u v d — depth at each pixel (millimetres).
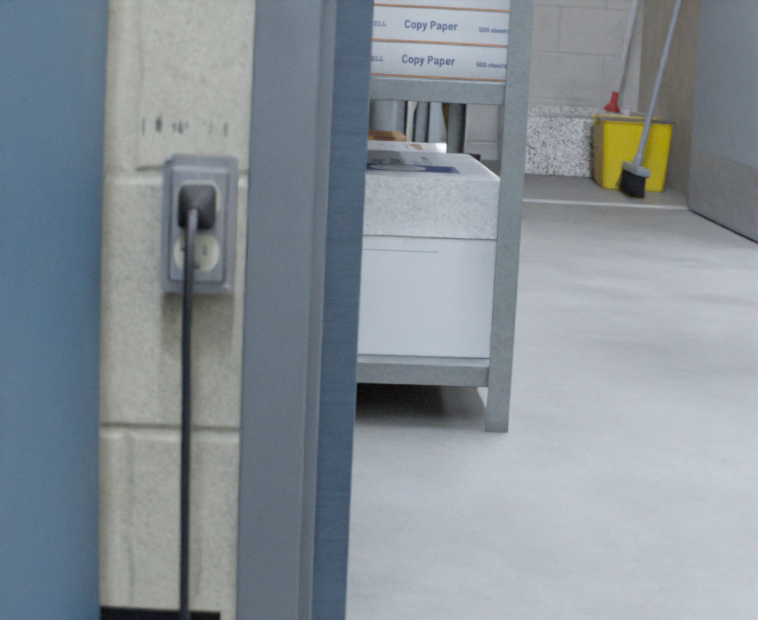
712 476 2228
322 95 1350
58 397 952
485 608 1688
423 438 2368
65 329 973
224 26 1212
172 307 1248
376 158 2676
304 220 1229
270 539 1272
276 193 1225
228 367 1258
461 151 3260
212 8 1210
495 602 1707
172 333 1251
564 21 6981
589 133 6461
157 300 1246
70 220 976
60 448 966
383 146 3402
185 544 1133
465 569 1808
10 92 751
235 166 1192
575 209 5357
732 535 1965
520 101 2336
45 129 863
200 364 1257
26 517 843
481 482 2156
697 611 1698
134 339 1251
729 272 4138
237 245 1242
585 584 1773
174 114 1222
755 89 4766
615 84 6678
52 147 891
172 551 1282
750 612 1698
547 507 2056
